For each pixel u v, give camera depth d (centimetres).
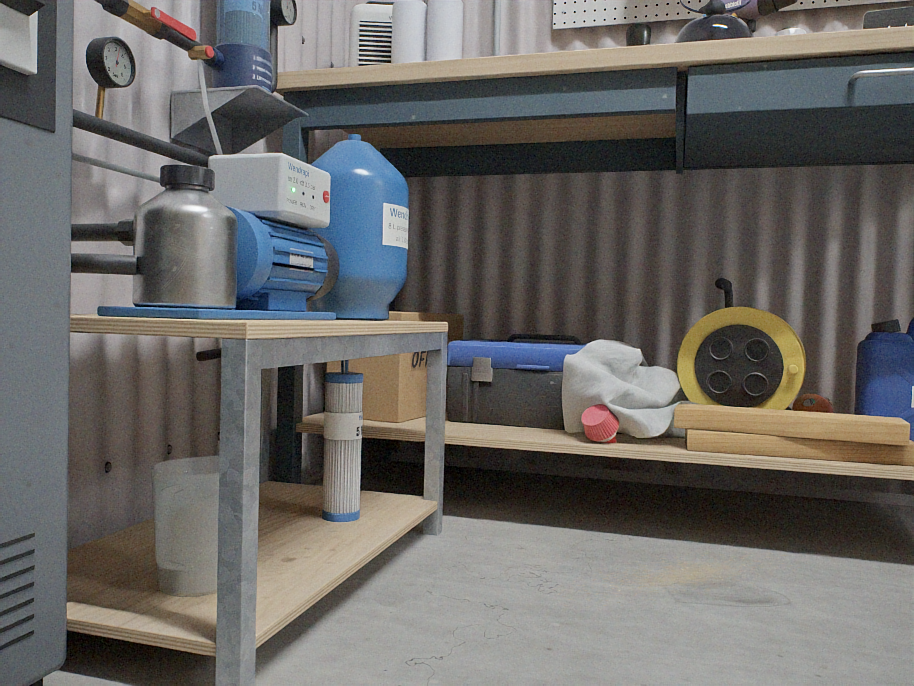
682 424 140.4
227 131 144.0
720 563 130.6
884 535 151.2
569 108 140.1
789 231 183.5
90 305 113.9
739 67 130.9
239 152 145.3
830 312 182.1
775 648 96.9
